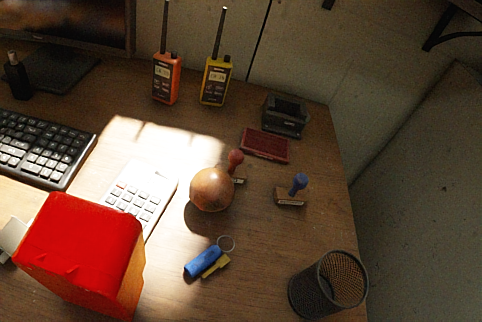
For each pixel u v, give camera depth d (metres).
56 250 0.201
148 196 0.433
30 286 0.317
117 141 0.517
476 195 0.459
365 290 0.316
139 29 0.664
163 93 0.592
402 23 0.545
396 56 0.612
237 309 0.362
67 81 0.585
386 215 0.759
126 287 0.239
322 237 0.468
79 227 0.219
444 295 0.472
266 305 0.373
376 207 0.820
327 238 0.468
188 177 0.496
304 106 0.634
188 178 0.495
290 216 0.485
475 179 0.469
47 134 0.462
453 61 0.574
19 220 0.345
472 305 0.397
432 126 0.633
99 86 0.615
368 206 0.866
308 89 0.739
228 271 0.397
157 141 0.537
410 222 0.648
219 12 0.609
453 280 0.462
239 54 0.689
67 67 0.621
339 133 0.841
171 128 0.569
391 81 0.668
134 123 0.557
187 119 0.596
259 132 0.596
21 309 0.295
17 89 0.514
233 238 0.435
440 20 0.509
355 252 0.459
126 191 0.432
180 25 0.646
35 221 0.214
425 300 0.519
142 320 0.328
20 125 0.462
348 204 0.531
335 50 0.637
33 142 0.449
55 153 0.442
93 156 0.482
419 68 0.620
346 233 0.483
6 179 0.410
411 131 0.719
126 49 0.526
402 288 0.606
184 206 0.456
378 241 0.764
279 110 0.661
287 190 0.496
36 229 0.208
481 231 0.427
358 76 0.679
